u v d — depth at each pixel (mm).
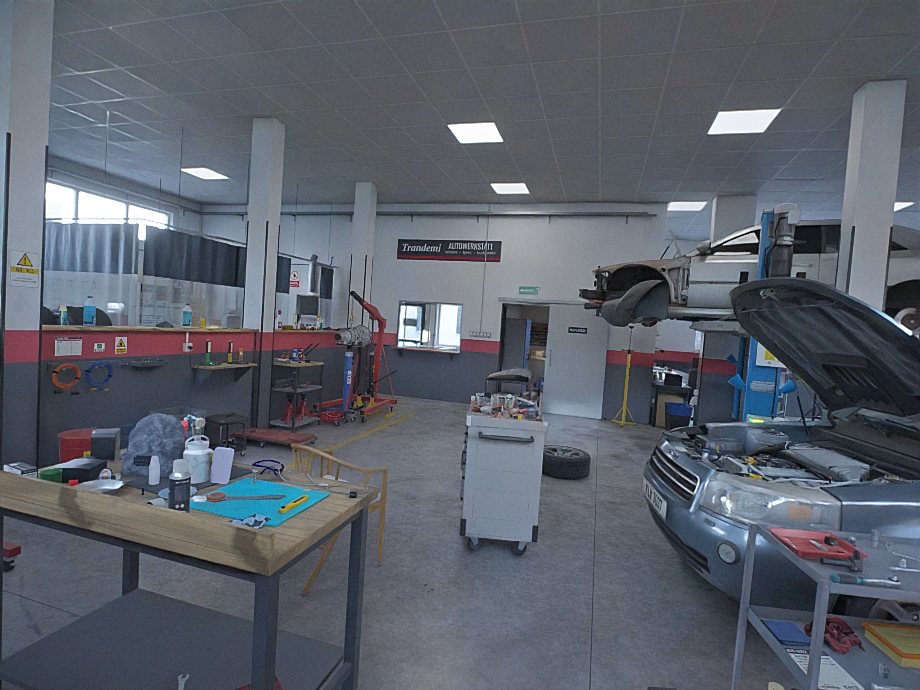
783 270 4533
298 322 7035
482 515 3264
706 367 8044
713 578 2491
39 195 3594
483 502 3260
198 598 2582
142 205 10042
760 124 5258
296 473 2126
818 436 3509
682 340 11696
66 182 8522
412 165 7527
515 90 4927
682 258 5917
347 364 7410
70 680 1739
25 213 3516
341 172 8127
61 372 3923
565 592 2906
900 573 1541
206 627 2094
